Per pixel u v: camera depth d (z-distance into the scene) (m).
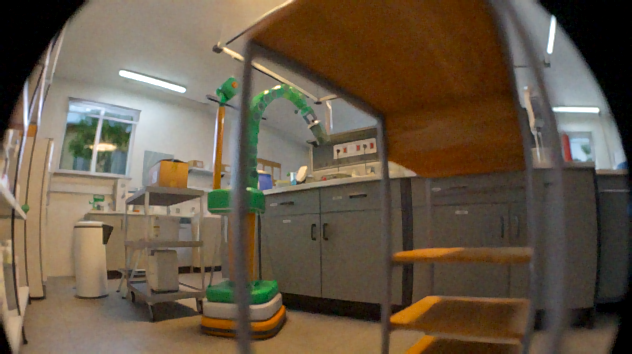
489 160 0.865
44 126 2.503
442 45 0.485
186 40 2.772
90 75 2.857
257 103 1.727
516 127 0.622
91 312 1.578
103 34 2.117
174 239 1.855
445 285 1.453
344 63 0.607
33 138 1.498
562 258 0.175
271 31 0.476
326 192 1.915
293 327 1.667
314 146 2.913
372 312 1.786
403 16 0.412
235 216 0.489
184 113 4.657
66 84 2.674
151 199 1.908
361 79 0.684
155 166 1.772
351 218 1.806
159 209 4.156
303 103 2.018
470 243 1.376
